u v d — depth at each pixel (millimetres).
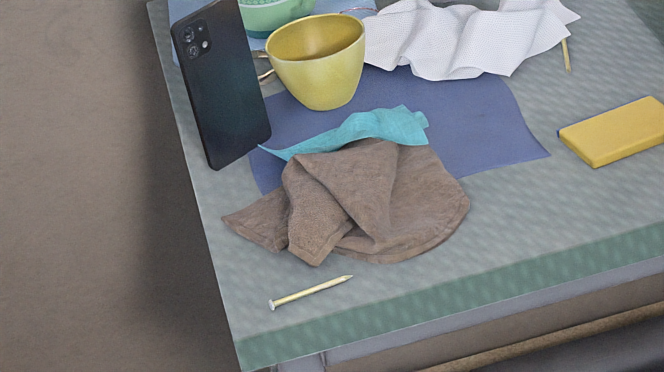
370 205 1455
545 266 1411
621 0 1760
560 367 2115
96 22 1989
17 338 2189
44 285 2157
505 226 1451
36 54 1994
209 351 2260
